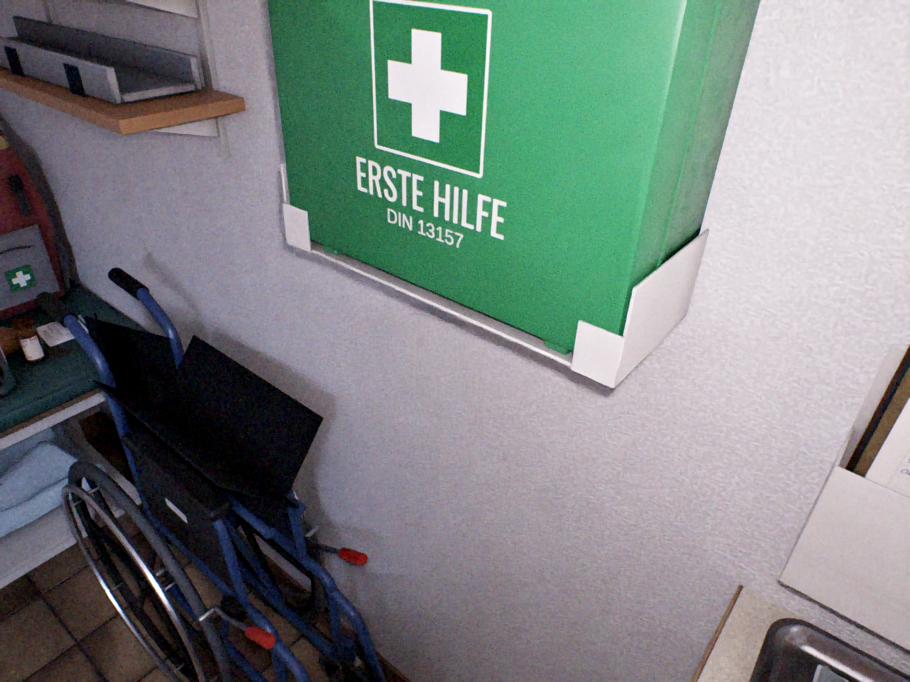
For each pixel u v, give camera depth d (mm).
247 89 932
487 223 541
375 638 1457
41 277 1559
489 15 460
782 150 514
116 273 1243
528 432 845
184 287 1347
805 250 534
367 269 683
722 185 556
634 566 819
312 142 645
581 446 793
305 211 697
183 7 896
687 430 683
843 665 634
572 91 444
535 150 482
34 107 1471
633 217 453
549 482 858
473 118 506
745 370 612
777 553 673
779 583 687
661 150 428
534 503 896
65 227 1665
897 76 449
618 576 846
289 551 1246
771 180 529
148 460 1101
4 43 995
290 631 1609
